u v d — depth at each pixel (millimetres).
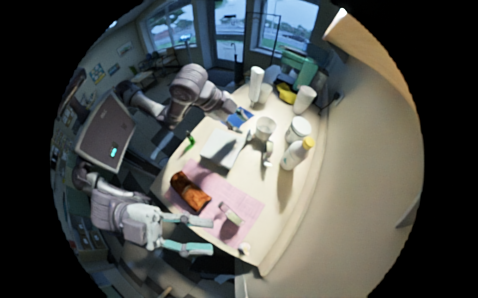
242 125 487
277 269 213
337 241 122
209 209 361
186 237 1048
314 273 109
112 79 1557
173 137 1504
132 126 386
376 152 111
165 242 136
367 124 152
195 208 325
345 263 69
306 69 410
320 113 555
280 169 419
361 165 153
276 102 556
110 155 279
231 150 403
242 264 425
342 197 180
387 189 61
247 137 441
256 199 377
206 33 1346
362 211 104
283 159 390
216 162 404
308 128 379
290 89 589
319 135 461
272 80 651
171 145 1456
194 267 615
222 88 1926
